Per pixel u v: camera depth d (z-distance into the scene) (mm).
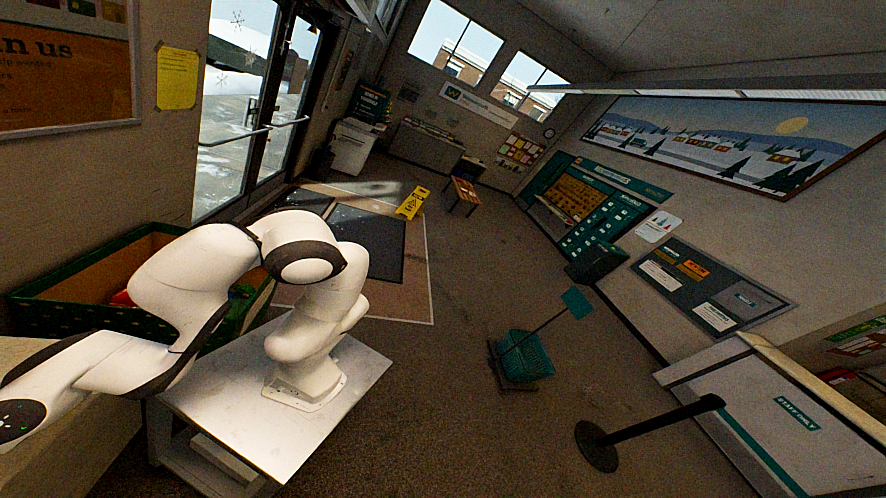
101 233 1039
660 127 4670
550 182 6770
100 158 895
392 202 4142
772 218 2942
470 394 1836
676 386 2746
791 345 2587
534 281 3796
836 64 3037
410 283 2605
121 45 793
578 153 6325
